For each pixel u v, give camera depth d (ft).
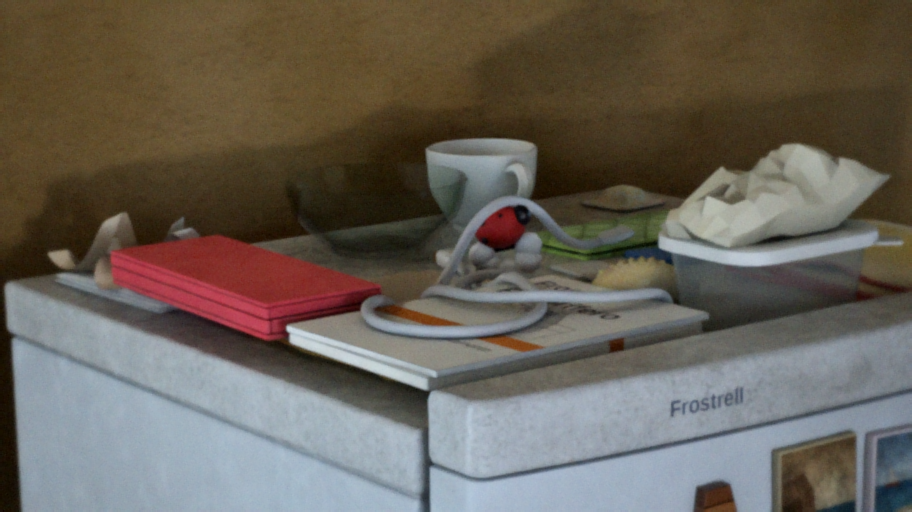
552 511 4.186
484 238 5.347
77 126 5.964
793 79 7.214
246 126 6.223
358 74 6.382
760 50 7.125
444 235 5.987
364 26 6.368
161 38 6.050
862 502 4.600
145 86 6.047
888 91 7.432
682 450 4.315
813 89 7.263
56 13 5.884
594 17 6.774
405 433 4.250
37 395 5.486
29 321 5.455
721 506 4.339
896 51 7.423
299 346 4.640
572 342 4.484
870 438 4.559
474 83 6.588
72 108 5.948
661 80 6.941
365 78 6.396
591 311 4.728
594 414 4.196
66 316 5.296
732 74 7.081
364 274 5.542
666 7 6.907
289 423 4.571
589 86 6.803
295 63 6.272
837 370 4.502
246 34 6.180
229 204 6.233
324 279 4.891
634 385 4.234
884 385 4.586
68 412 5.365
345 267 5.624
